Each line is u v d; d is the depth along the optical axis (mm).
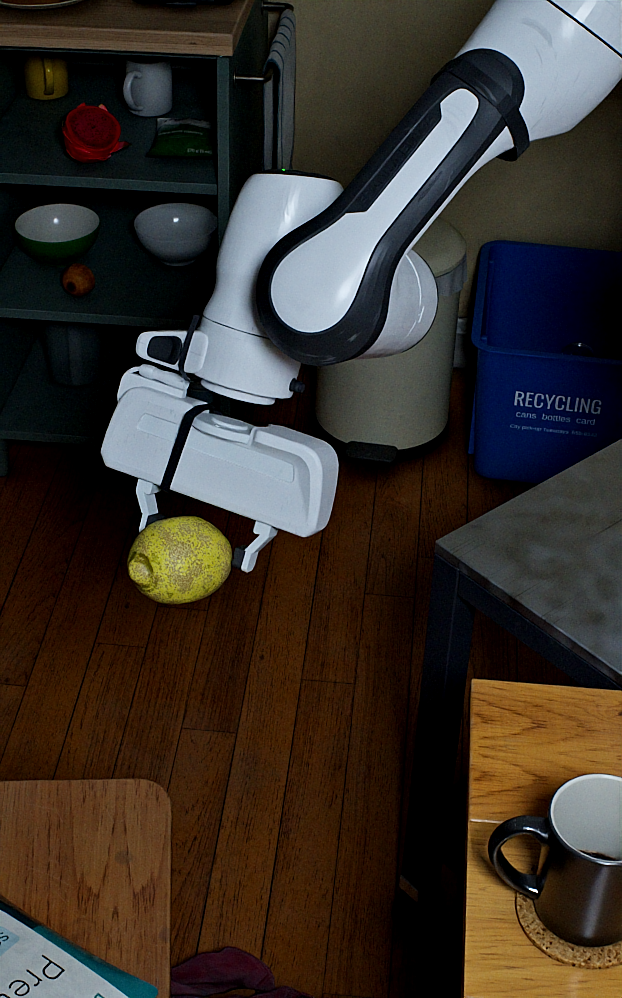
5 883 1130
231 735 2162
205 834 2013
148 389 1218
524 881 1009
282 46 2288
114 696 2220
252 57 2390
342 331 1038
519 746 1152
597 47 1027
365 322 1039
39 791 1206
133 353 2773
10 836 1168
